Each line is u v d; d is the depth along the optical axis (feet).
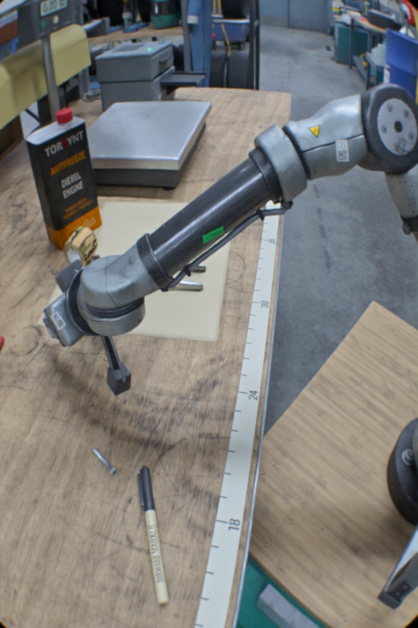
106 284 1.171
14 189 3.108
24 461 1.463
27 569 1.161
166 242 1.174
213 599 1.121
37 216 2.748
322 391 2.310
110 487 1.400
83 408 1.639
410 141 1.049
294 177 1.105
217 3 18.557
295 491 1.909
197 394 1.673
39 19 2.450
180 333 1.910
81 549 1.235
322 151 1.096
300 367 5.620
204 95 4.473
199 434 1.544
